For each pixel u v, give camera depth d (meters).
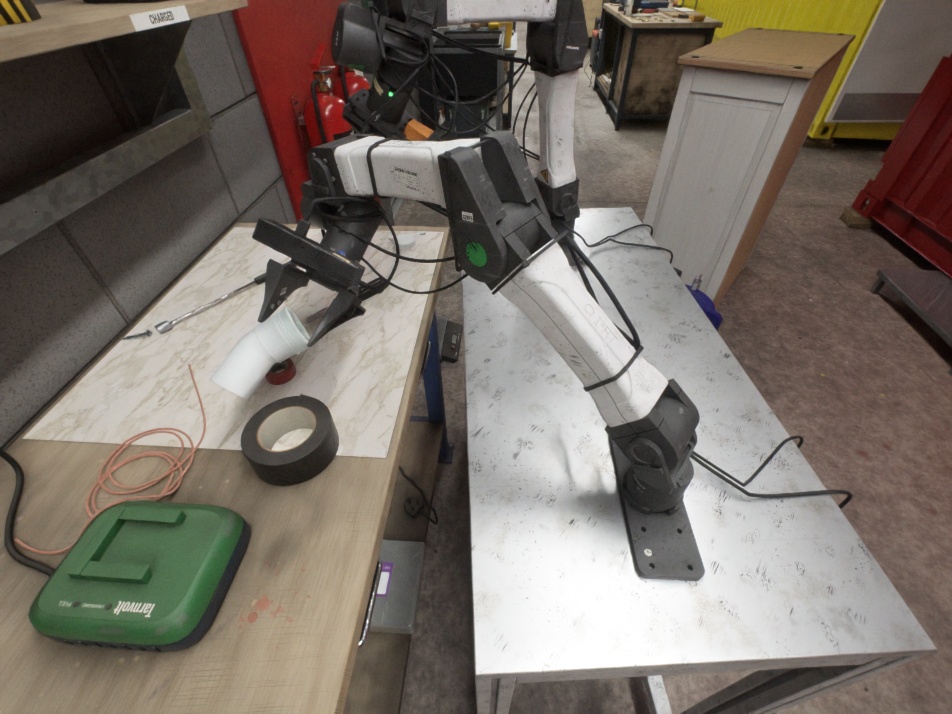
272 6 1.234
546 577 0.469
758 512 0.519
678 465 0.478
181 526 0.479
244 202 1.168
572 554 0.486
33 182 0.626
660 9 4.508
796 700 0.586
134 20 0.531
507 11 0.636
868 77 3.536
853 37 1.820
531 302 0.447
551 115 0.771
